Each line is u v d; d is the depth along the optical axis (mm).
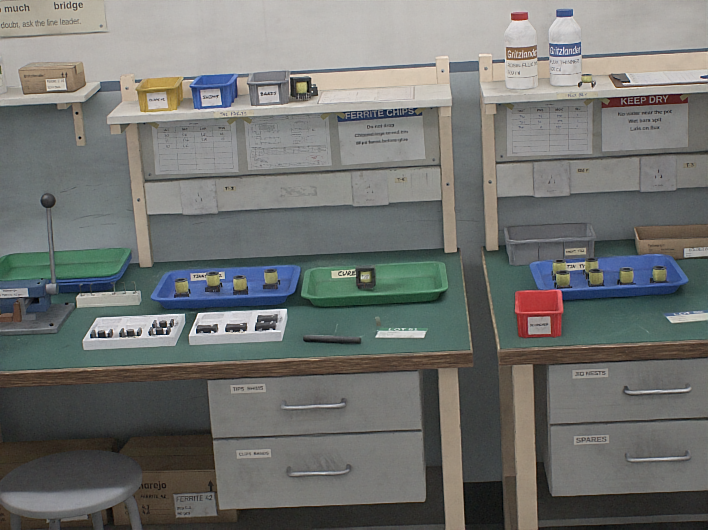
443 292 3307
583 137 3525
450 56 3527
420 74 3482
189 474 3509
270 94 3344
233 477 3053
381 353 2954
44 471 3178
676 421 2983
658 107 3498
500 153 3544
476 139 3581
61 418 3829
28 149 3630
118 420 3825
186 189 3578
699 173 3529
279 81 3328
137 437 3722
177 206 3600
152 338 3072
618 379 2962
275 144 3558
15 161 3640
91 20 3530
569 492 3035
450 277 3411
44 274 3576
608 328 3011
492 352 3734
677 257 3433
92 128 3609
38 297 3340
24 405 3823
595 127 3518
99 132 3611
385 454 3026
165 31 3535
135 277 3567
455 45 3519
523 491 3067
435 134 3537
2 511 3555
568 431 2997
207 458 3565
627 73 3439
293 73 3552
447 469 3059
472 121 3569
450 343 2984
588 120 3513
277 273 3470
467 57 3526
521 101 3299
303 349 3003
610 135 3521
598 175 3539
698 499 3507
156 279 3541
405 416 3001
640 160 3517
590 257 3457
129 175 3639
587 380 2965
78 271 3583
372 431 3027
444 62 3471
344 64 3542
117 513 3555
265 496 3063
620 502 3517
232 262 3640
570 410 2984
